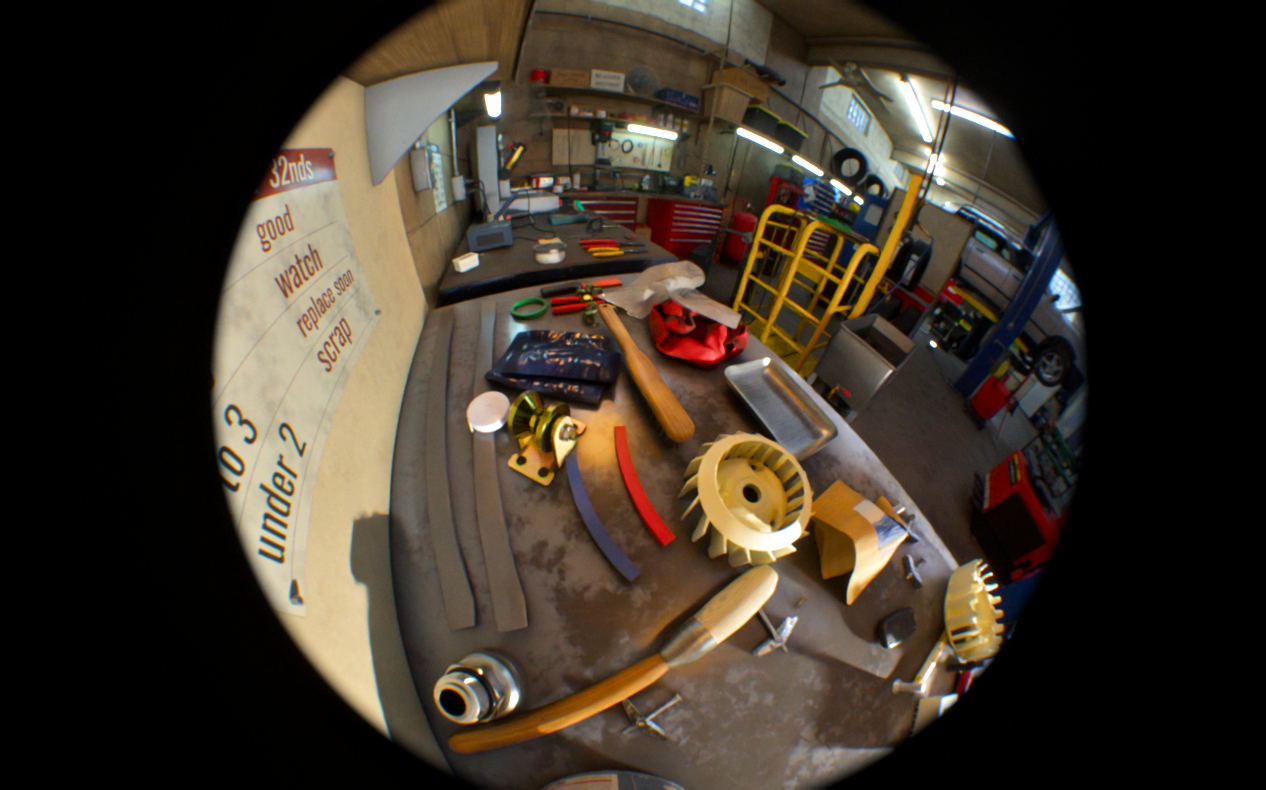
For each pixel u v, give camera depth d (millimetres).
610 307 403
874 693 83
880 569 170
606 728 88
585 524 208
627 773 56
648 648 141
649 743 80
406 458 214
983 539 750
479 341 357
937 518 992
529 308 452
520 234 847
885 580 172
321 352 115
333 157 80
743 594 153
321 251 105
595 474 248
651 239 2904
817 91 2051
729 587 165
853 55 1076
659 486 248
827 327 2611
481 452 234
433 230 506
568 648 133
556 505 219
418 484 199
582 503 214
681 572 190
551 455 251
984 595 94
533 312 443
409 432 237
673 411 272
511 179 1907
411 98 123
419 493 193
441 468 211
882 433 1508
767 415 320
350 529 105
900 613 133
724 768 59
